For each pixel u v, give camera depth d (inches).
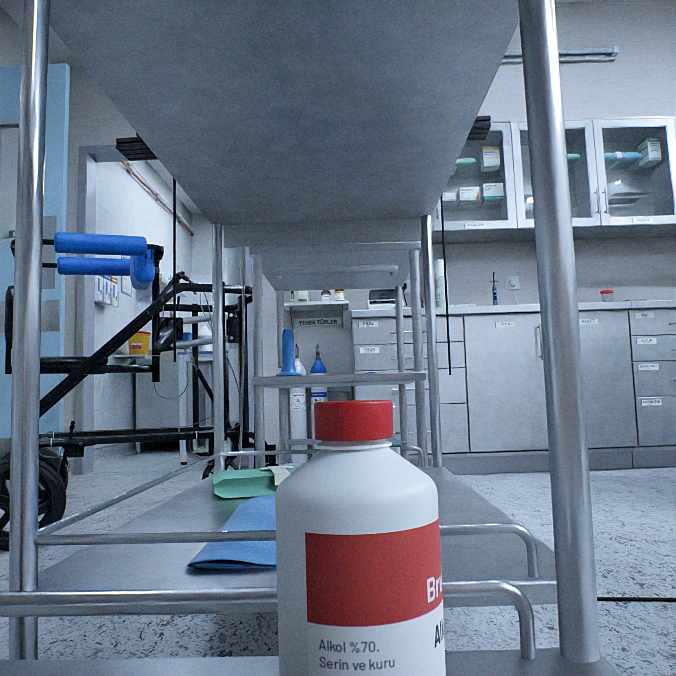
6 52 134.76
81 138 157.11
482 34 28.67
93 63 30.02
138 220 220.37
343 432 9.70
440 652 9.39
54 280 109.28
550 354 15.82
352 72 31.79
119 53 29.24
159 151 41.08
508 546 26.41
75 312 152.56
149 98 33.78
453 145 41.69
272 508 34.25
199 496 42.96
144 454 200.50
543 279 16.06
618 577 54.74
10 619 21.76
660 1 158.62
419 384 60.41
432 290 57.24
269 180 47.35
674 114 155.45
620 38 157.72
